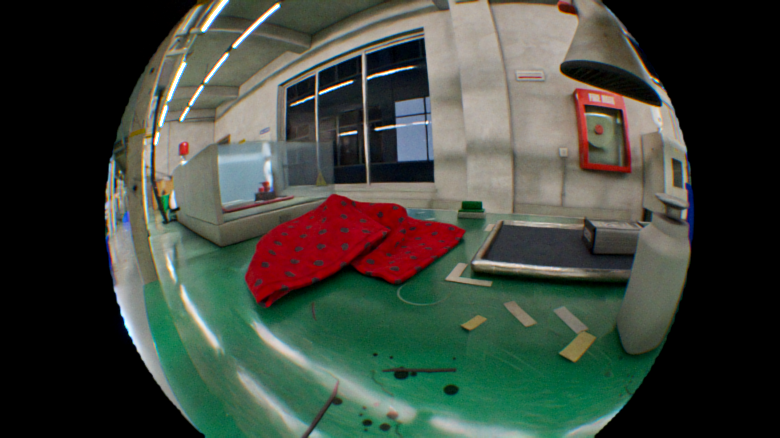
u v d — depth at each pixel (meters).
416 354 0.151
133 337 0.071
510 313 0.185
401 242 0.379
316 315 0.200
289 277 0.234
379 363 0.143
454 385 0.118
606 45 0.126
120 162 0.733
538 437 0.064
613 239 0.232
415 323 0.188
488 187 2.333
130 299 0.137
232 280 0.259
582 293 0.188
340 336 0.172
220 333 0.154
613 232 0.231
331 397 0.110
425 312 0.203
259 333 0.165
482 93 2.149
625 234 0.221
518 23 1.922
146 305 0.149
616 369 0.082
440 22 2.367
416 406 0.105
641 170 1.599
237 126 5.074
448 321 0.187
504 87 2.026
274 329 0.174
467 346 0.153
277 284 0.213
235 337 0.154
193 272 0.270
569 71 0.226
